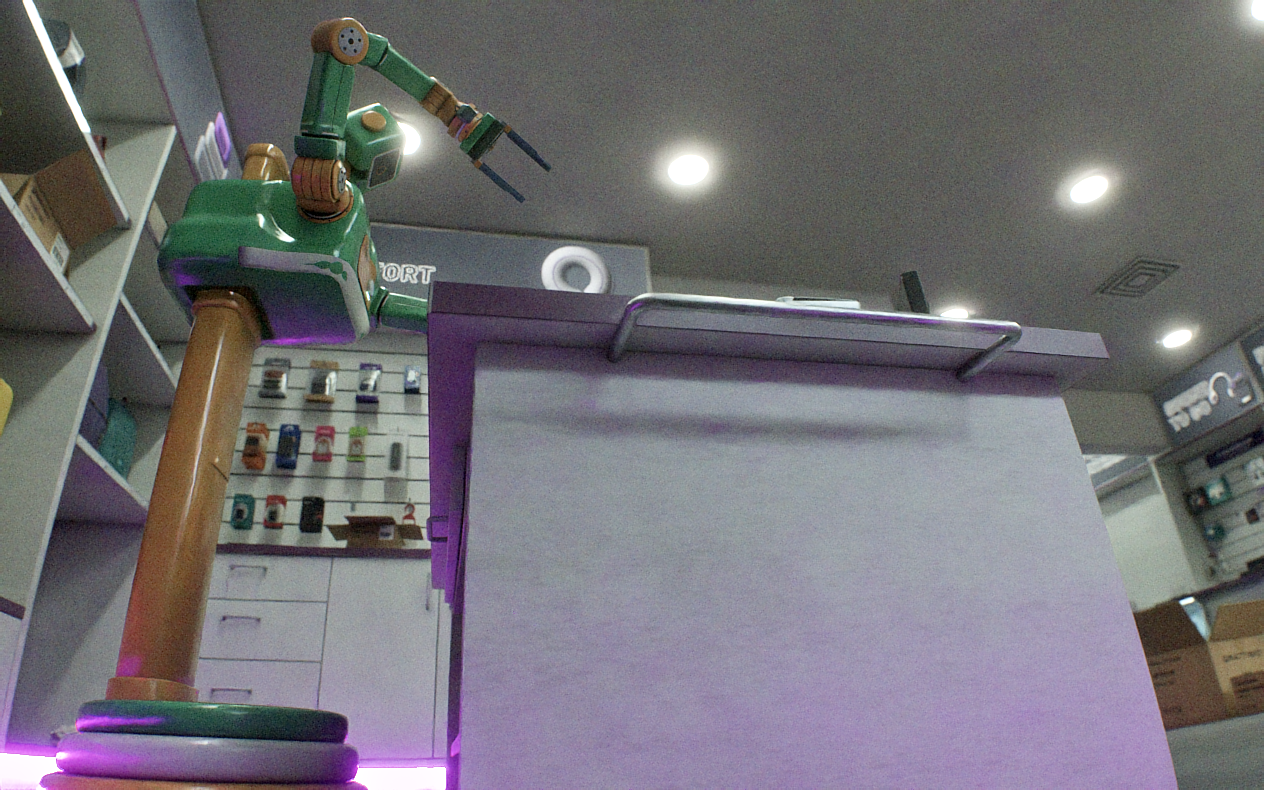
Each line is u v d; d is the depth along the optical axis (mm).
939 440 841
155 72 2339
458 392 891
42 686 2351
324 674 2627
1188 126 3451
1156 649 2817
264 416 3506
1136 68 3134
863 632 710
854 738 658
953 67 3144
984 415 872
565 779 598
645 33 2955
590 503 722
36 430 1932
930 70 3158
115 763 746
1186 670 2678
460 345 793
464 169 3586
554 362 792
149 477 2788
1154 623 2794
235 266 1147
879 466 808
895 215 4036
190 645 984
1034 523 811
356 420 3589
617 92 3215
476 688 620
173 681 924
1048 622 753
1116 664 743
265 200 1219
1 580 1729
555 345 802
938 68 3148
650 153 3548
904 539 769
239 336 1188
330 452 3349
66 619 2475
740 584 711
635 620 675
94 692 2383
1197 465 6090
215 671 2552
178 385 1104
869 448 817
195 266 1139
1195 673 2637
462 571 1194
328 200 1182
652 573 699
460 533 1145
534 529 698
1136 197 3942
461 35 2921
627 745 620
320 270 1174
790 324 815
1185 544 5849
